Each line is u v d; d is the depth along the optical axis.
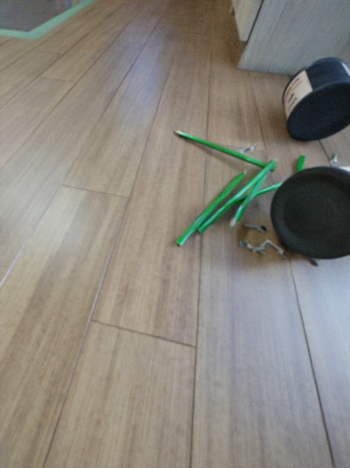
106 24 0.663
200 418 0.141
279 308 0.183
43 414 0.140
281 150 0.312
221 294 0.188
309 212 0.182
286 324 0.175
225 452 0.132
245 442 0.135
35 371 0.153
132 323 0.173
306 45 0.423
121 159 0.291
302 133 0.317
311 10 0.381
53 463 0.127
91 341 0.165
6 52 0.506
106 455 0.130
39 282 0.190
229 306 0.183
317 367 0.159
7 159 0.285
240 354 0.162
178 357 0.160
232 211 0.243
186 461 0.129
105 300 0.183
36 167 0.277
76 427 0.137
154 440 0.134
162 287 0.191
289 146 0.318
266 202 0.252
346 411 0.145
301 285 0.195
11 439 0.133
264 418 0.142
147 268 0.201
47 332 0.168
